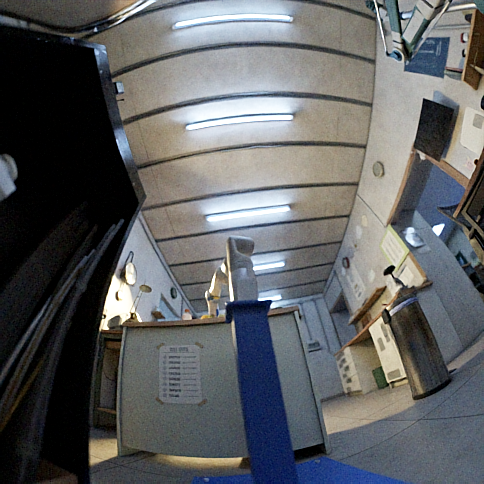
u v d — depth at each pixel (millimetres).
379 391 1610
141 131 1879
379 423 573
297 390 688
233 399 680
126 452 454
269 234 3361
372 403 1133
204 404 662
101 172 583
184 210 2806
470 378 380
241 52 1397
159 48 1199
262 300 586
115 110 454
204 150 2220
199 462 514
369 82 1619
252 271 708
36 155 422
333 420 1065
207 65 1468
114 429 886
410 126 1393
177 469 405
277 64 1528
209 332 913
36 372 175
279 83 1704
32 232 442
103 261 480
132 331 909
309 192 2849
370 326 1941
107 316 1552
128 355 809
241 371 446
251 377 437
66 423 168
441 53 572
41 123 353
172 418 603
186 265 3652
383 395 1257
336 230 3491
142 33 1005
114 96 428
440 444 164
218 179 2540
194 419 608
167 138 2022
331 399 3054
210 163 2360
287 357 802
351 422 816
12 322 203
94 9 115
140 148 2030
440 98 856
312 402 639
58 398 201
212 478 339
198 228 3079
